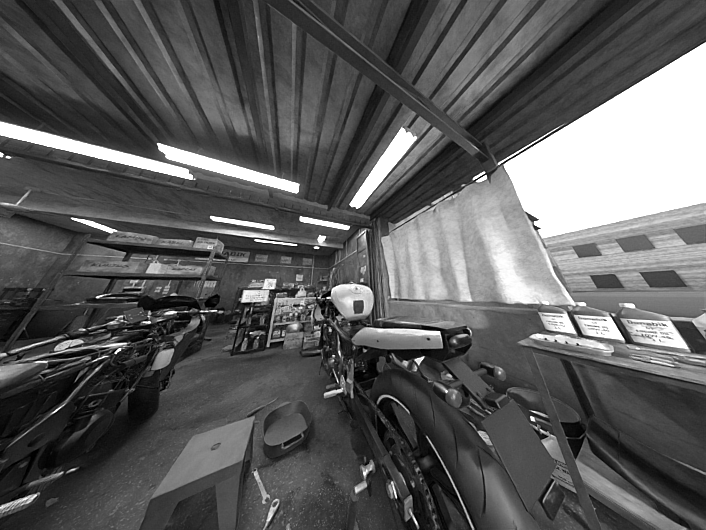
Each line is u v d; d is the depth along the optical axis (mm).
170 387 1333
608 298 4244
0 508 378
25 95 1129
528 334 985
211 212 3074
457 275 1458
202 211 3031
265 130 1384
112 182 2220
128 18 807
